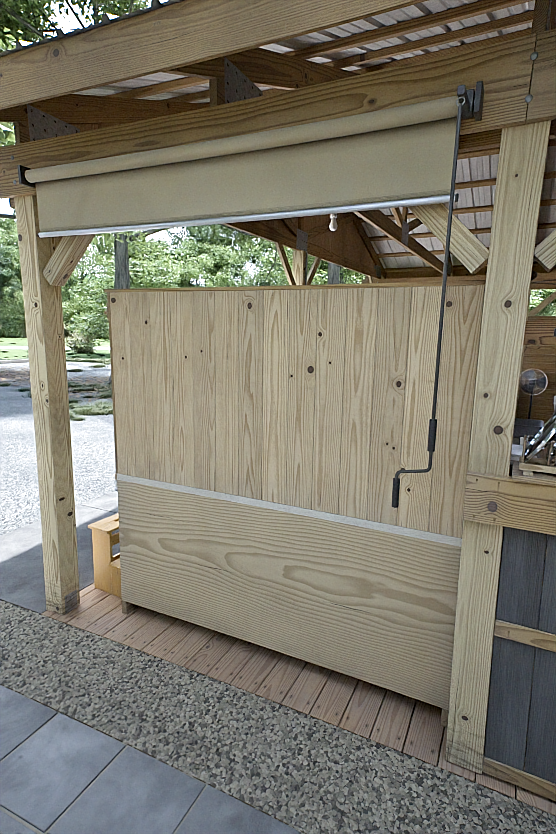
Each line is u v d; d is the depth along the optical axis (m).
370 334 2.159
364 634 2.405
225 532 2.679
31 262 2.733
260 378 2.434
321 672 2.629
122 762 2.093
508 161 1.679
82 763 2.088
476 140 1.833
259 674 2.605
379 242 8.378
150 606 3.015
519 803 1.961
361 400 2.224
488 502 1.840
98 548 3.347
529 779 1.980
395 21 2.463
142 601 3.039
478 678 2.003
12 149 2.604
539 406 8.206
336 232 6.956
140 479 2.890
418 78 1.725
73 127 2.903
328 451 2.335
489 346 1.790
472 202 6.896
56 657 2.735
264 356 2.405
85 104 2.966
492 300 1.763
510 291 1.734
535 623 1.885
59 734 2.230
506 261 1.725
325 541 2.418
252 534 2.603
